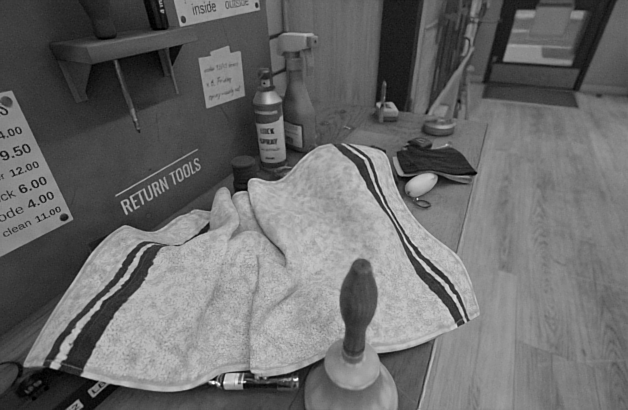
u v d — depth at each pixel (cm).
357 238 42.3
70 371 26.3
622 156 246.8
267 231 40.8
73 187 38.6
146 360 28.0
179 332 29.3
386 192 48.6
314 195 48.4
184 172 52.9
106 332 28.4
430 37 99.2
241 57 58.3
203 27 49.5
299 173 50.9
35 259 36.9
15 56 31.2
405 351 33.0
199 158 55.2
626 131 283.5
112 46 32.9
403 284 38.3
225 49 54.2
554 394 110.7
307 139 68.3
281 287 33.5
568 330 130.1
